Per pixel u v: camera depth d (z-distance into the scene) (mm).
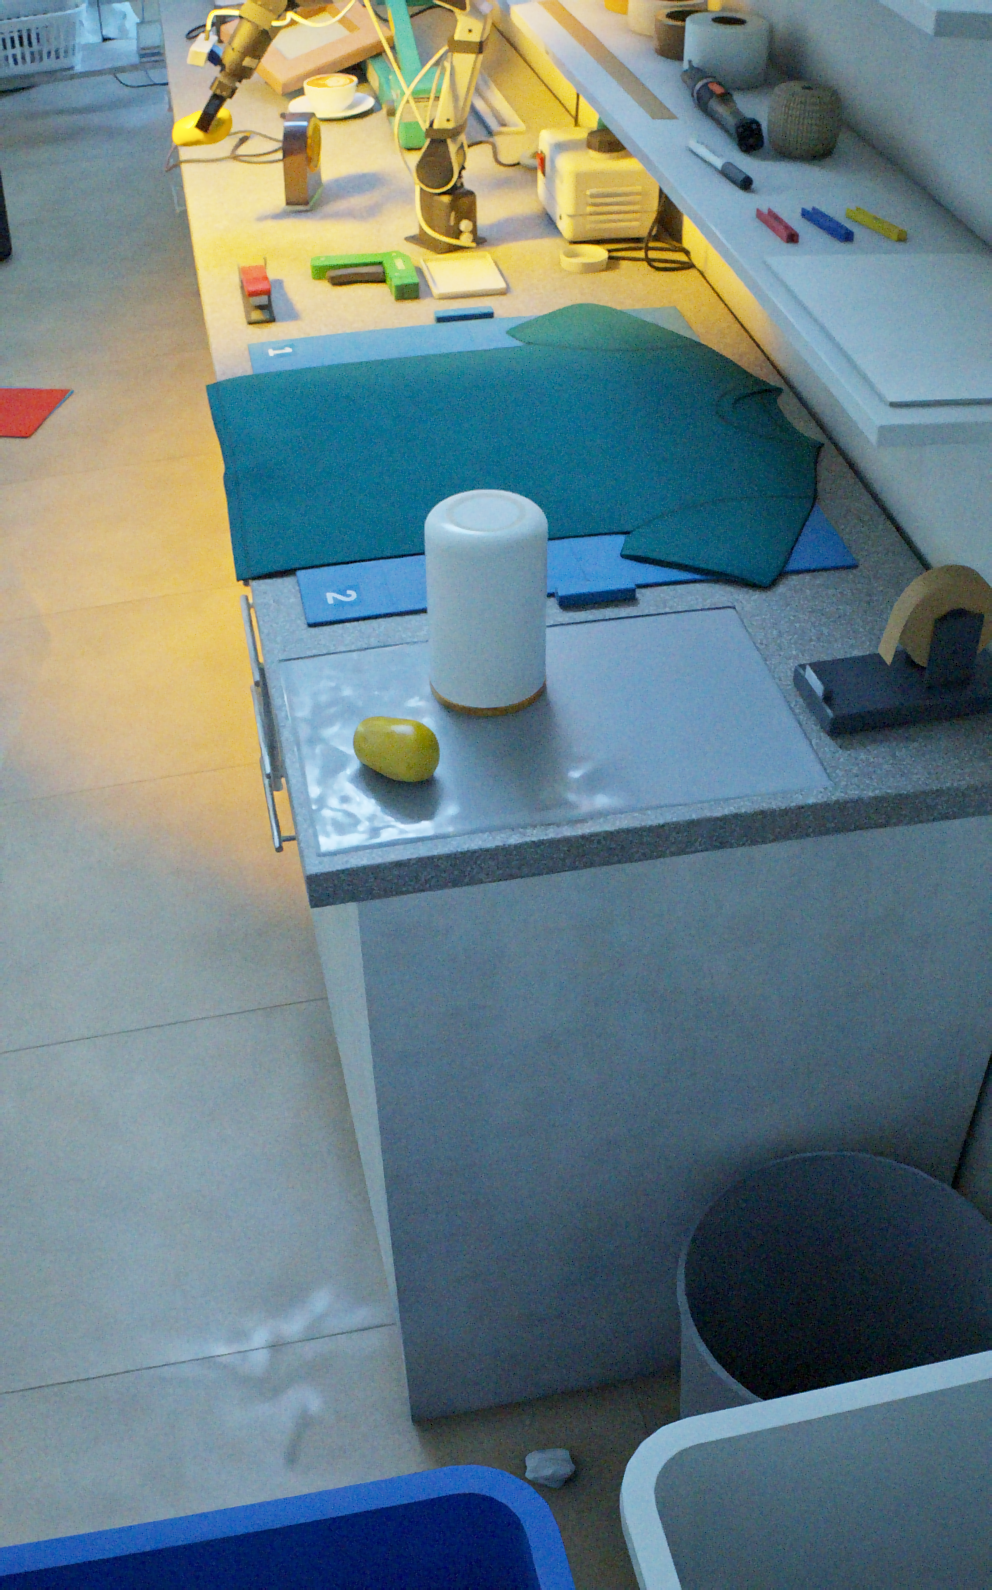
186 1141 2373
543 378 1996
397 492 1797
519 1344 2025
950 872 1597
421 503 1782
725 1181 1881
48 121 5397
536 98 2831
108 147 5164
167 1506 2006
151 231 4604
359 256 2218
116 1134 2375
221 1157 2358
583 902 1506
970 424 1221
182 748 2946
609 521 1772
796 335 1323
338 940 1823
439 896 1456
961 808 1535
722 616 1673
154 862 2748
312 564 1698
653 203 2290
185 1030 2509
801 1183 1840
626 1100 1730
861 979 1682
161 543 3400
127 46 5369
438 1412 2098
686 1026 1668
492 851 1433
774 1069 1754
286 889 2716
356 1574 1301
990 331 1327
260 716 2179
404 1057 1597
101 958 2600
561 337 2080
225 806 2846
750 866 1525
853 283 1377
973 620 1519
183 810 2836
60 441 3703
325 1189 2330
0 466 3626
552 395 1965
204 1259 2245
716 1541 1411
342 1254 2261
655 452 1877
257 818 2828
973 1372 1337
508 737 1528
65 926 2644
